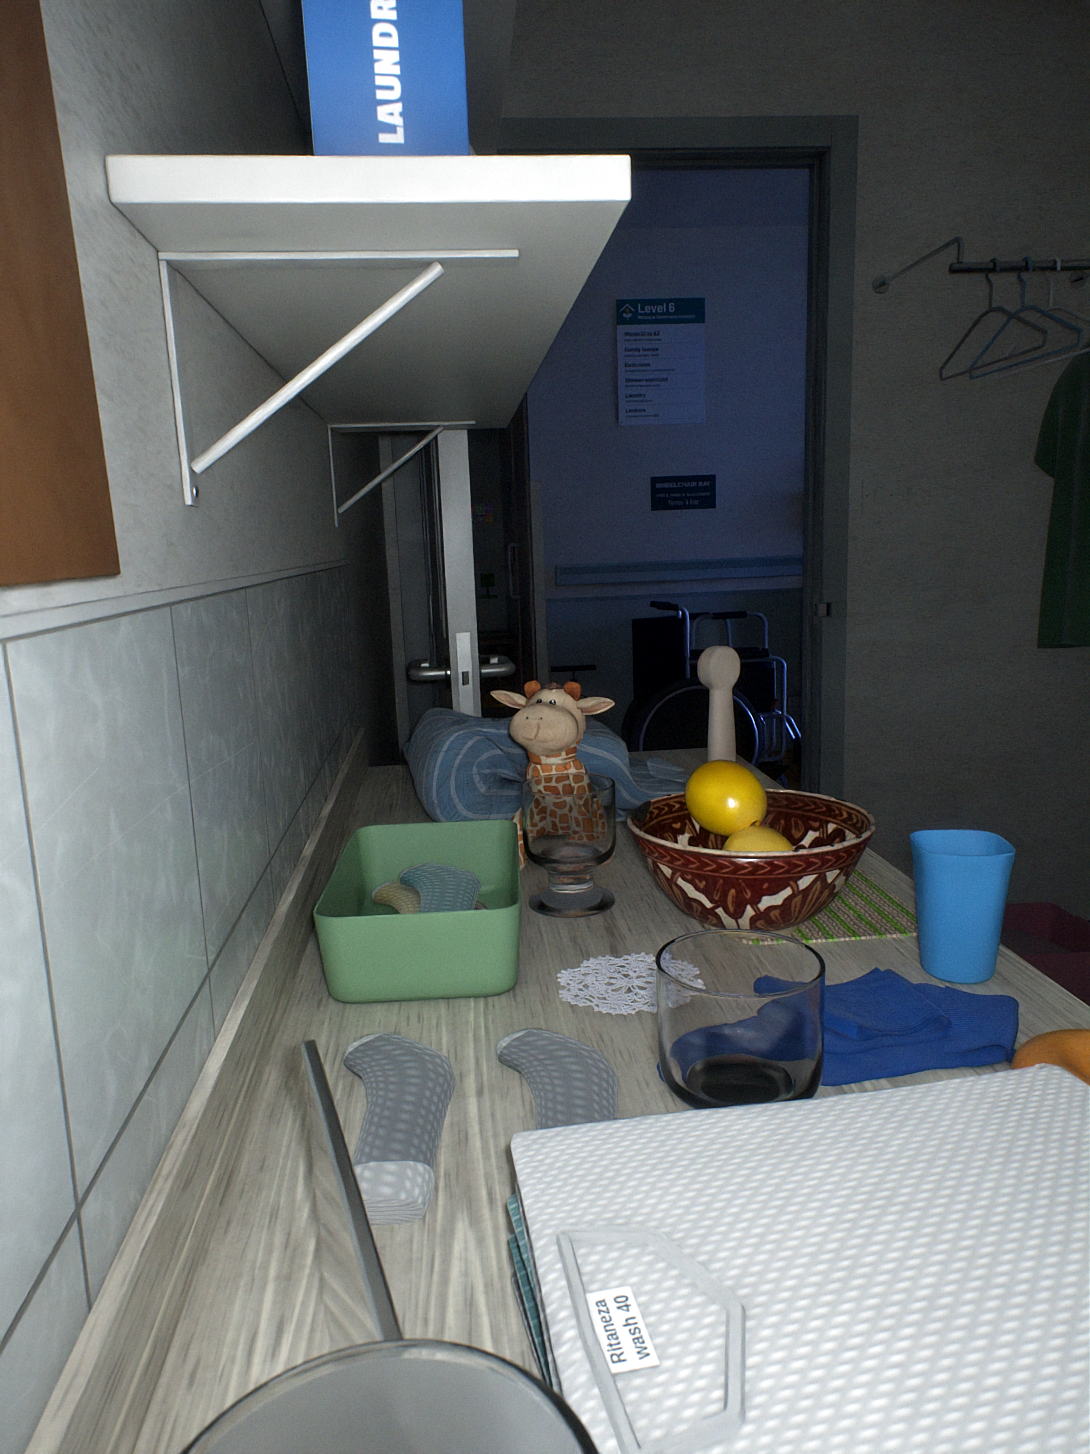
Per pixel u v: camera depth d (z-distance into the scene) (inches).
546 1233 15.01
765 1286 13.81
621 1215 15.35
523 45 92.98
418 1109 22.70
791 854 29.52
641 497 195.40
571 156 19.03
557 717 38.65
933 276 100.04
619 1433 11.61
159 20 23.17
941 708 108.17
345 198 18.79
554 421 191.34
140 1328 15.57
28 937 13.08
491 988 29.09
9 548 12.25
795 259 190.21
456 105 20.05
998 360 84.44
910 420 102.36
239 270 23.11
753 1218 15.19
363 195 18.80
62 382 14.44
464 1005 28.88
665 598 199.32
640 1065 25.27
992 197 99.24
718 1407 11.97
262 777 29.21
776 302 191.27
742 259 189.32
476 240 21.43
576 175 19.08
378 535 89.24
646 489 195.21
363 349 32.78
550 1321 13.43
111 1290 14.99
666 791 47.03
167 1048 18.77
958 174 98.56
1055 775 110.76
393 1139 21.61
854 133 96.55
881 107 96.81
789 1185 15.93
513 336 31.56
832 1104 18.15
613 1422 11.78
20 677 13.26
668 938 33.10
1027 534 105.61
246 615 28.20
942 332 101.09
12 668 13.03
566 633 198.72
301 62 42.80
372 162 18.72
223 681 24.91
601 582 195.88
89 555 14.97
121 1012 16.40
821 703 106.35
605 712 202.31
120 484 18.20
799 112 96.20
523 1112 23.40
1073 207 100.13
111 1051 15.87
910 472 103.30
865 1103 18.14
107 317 18.07
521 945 32.98
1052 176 99.42
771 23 94.62
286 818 32.89
